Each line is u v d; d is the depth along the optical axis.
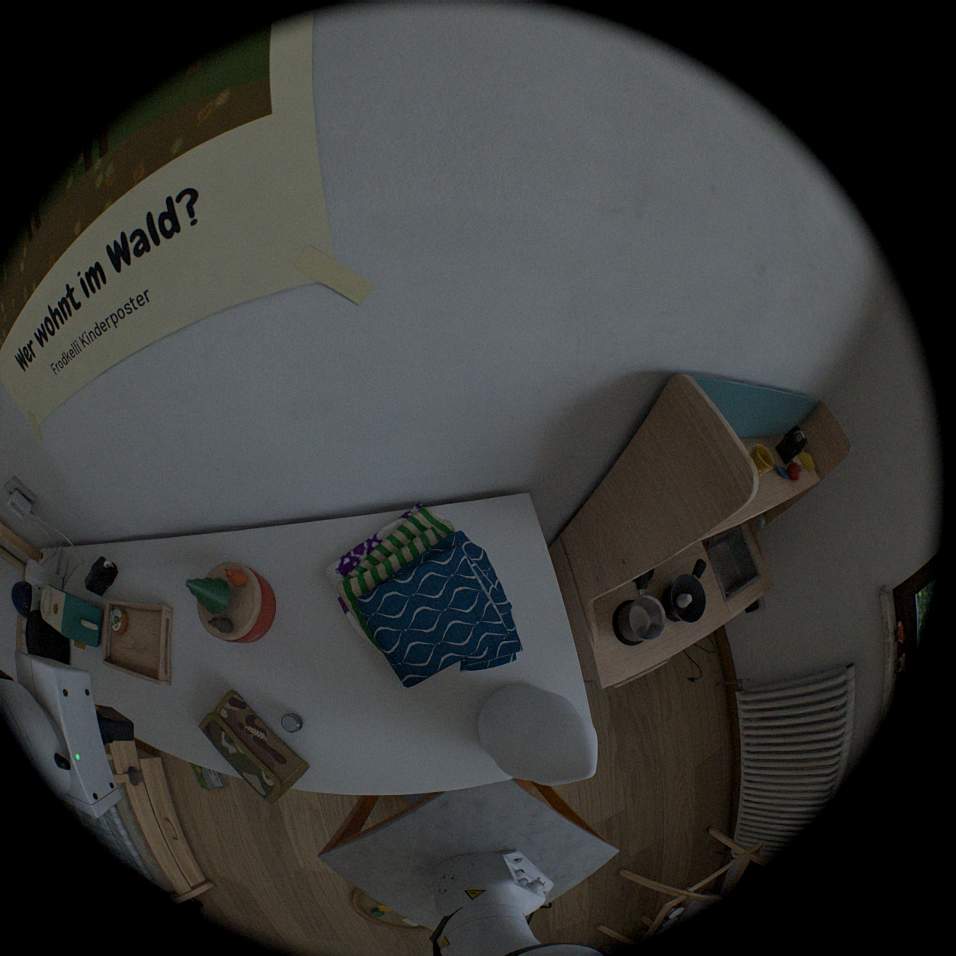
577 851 0.204
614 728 0.787
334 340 0.215
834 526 0.384
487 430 0.342
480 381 0.279
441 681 0.308
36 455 0.154
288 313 0.185
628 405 0.335
